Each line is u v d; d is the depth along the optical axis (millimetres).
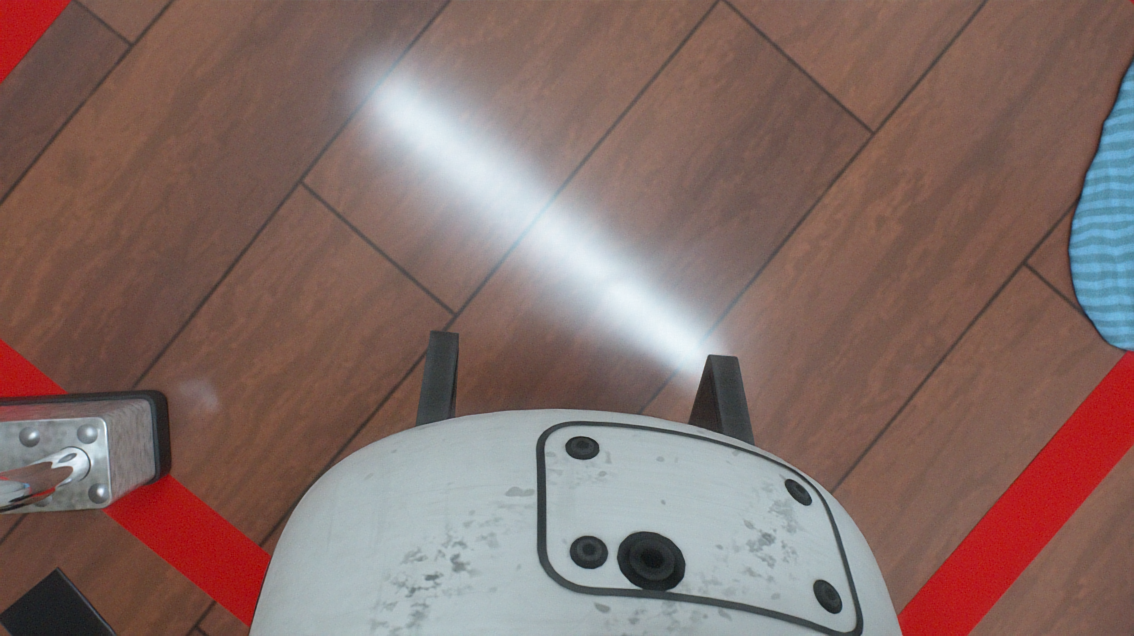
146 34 300
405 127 305
